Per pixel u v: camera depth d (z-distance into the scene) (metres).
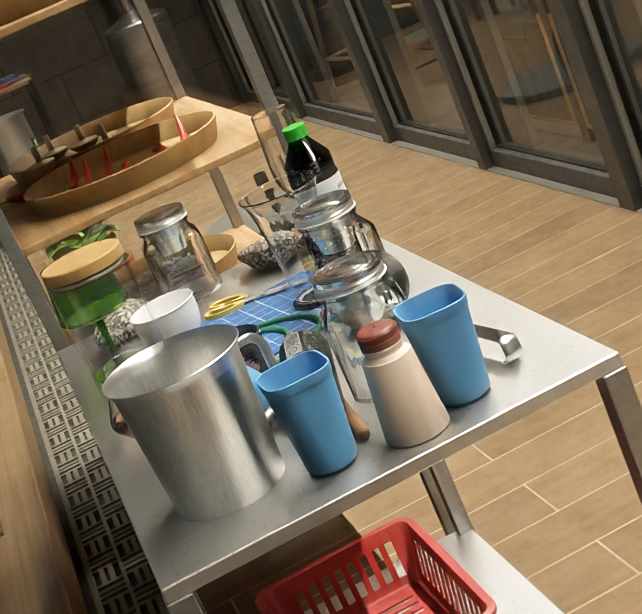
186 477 1.220
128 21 7.529
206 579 1.156
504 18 4.909
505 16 4.934
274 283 1.837
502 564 2.045
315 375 1.186
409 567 2.088
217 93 8.298
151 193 2.027
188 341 1.299
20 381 4.678
